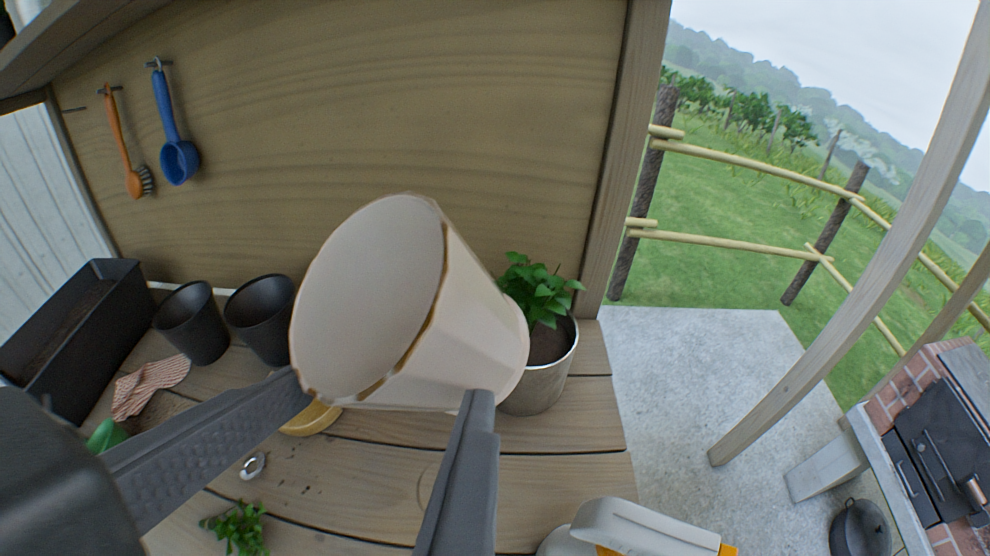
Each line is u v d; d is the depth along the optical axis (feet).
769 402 2.895
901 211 1.441
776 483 3.395
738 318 6.196
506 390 0.526
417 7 0.955
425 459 1.195
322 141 1.269
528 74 1.142
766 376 4.968
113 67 0.745
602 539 0.481
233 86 1.034
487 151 1.347
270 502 0.919
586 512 0.542
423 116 1.238
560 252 1.686
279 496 0.949
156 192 1.297
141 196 1.169
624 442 1.309
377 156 1.338
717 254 8.242
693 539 0.430
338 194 1.443
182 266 1.679
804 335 5.854
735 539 2.877
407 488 1.089
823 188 4.397
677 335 5.724
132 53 0.749
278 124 1.190
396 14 0.964
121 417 0.902
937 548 0.904
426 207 0.397
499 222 1.572
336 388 0.372
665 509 3.303
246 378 1.337
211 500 0.833
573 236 1.625
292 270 1.732
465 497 0.191
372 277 0.522
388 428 1.280
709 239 5.205
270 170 1.329
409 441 1.247
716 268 7.667
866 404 2.320
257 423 0.272
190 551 0.636
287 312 1.323
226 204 1.419
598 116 1.248
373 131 1.263
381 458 1.170
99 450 0.681
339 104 1.172
